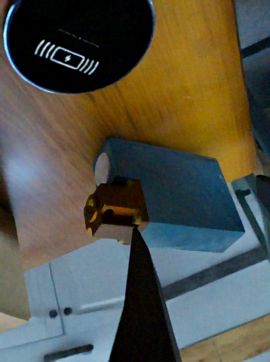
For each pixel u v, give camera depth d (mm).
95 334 1556
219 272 2945
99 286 1666
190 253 2678
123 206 340
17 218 444
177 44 325
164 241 371
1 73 298
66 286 1638
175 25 310
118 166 366
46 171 398
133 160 379
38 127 350
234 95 393
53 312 1541
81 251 1738
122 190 350
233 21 323
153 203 357
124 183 369
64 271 1672
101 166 382
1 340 1474
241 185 1771
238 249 2876
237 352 2672
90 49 295
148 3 280
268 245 1412
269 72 1548
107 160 373
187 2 298
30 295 1587
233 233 384
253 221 1711
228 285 2892
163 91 360
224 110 406
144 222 341
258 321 2719
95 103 348
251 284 2853
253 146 472
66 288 1633
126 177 363
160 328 102
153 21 293
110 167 369
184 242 381
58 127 357
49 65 295
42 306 1573
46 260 537
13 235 418
